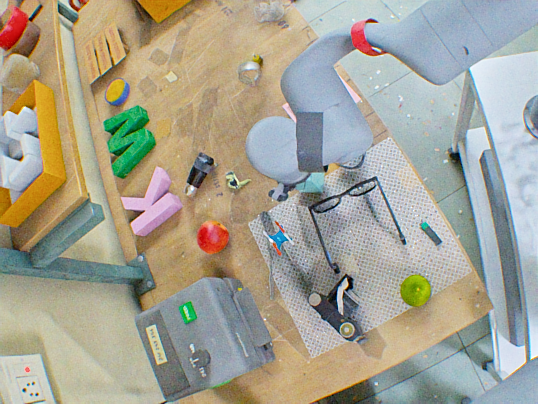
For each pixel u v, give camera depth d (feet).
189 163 3.091
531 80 2.519
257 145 1.480
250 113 2.969
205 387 2.112
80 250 2.765
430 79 1.181
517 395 0.885
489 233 3.767
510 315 3.364
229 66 3.153
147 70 3.541
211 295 2.213
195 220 2.956
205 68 3.251
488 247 3.742
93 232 3.027
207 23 3.377
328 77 1.442
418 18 1.105
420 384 4.321
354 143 1.423
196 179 2.897
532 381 0.926
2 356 1.664
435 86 5.032
